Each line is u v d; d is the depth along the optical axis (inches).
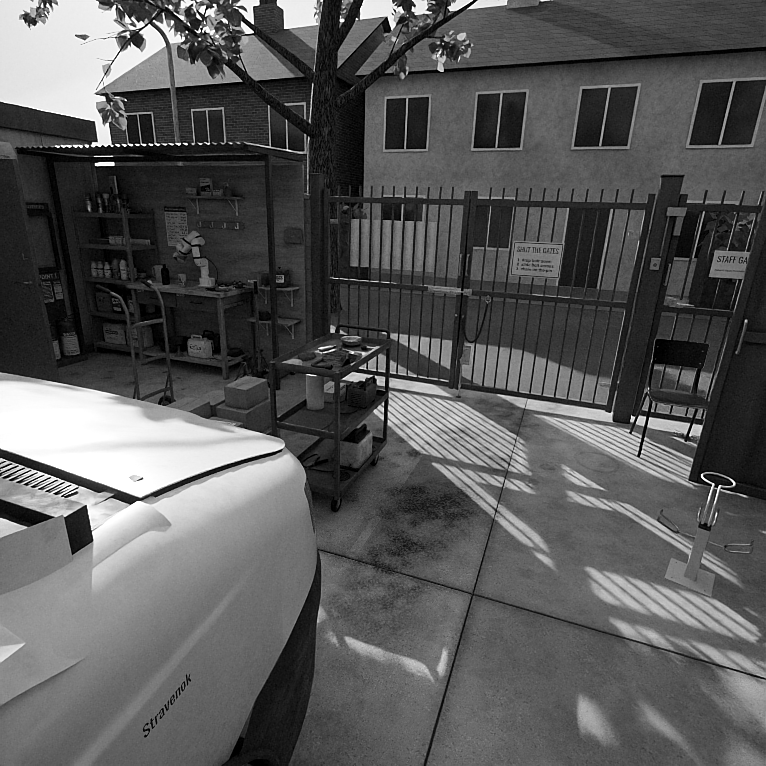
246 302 207.75
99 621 24.66
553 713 69.42
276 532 39.32
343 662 76.23
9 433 38.71
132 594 26.49
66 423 43.22
